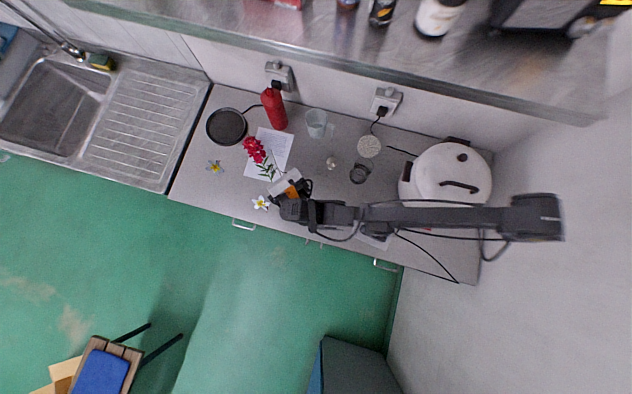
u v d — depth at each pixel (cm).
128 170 95.6
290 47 41.6
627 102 54.4
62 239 175.1
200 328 161.6
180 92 102.6
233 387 154.1
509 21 37.1
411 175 75.9
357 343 158.5
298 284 166.6
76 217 178.4
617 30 44.7
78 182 184.0
